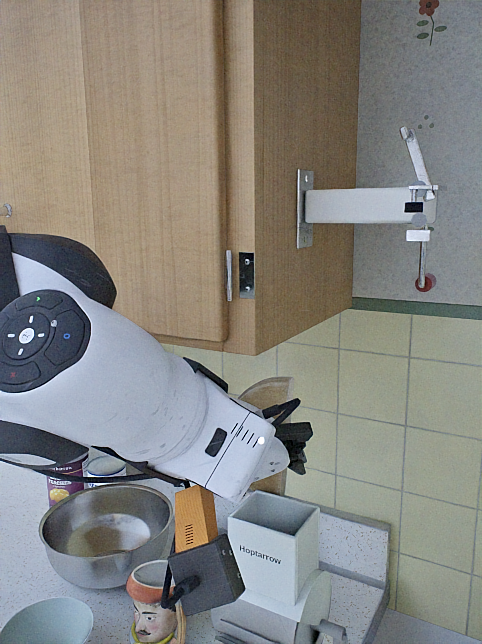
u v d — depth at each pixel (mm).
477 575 812
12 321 325
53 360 304
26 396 304
